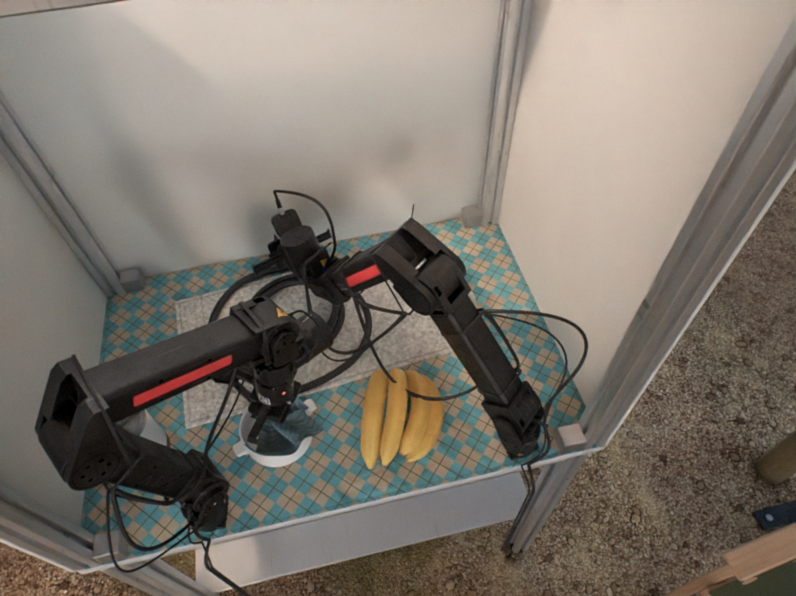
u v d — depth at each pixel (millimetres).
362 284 887
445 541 1621
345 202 1193
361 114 1033
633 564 1567
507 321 1127
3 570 1616
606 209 798
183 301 1183
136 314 1171
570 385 1035
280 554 1396
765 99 444
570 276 962
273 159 1067
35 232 955
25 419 819
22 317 864
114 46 846
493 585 1547
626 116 704
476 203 1283
